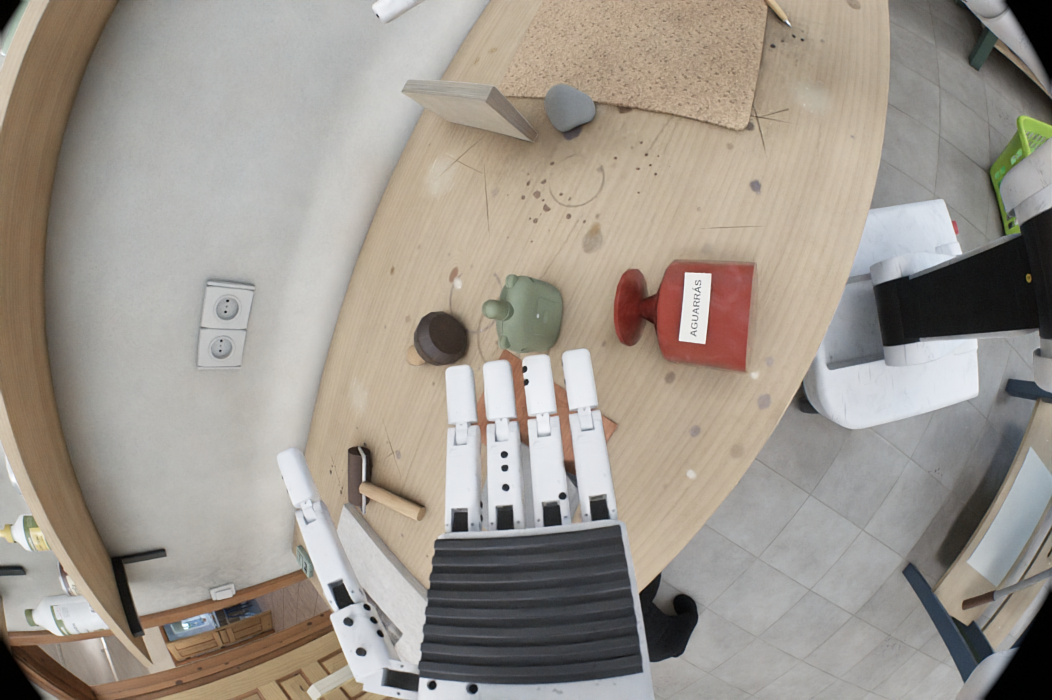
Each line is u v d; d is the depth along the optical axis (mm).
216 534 557
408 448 510
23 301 113
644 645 82
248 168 367
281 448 644
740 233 290
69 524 162
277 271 484
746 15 252
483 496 421
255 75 299
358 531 558
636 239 346
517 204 422
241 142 339
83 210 191
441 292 481
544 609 94
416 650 487
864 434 755
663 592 1077
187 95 243
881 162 694
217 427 494
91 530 246
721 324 220
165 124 240
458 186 474
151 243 296
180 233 328
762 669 783
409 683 81
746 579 917
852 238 227
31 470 100
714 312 223
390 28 394
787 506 882
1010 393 347
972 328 183
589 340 371
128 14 110
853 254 227
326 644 1180
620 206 355
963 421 505
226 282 416
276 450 634
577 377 167
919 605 447
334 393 623
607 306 361
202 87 253
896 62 545
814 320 251
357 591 113
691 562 1039
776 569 862
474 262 453
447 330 423
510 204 427
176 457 432
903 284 343
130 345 314
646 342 339
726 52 275
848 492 762
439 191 493
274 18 266
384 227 557
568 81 382
